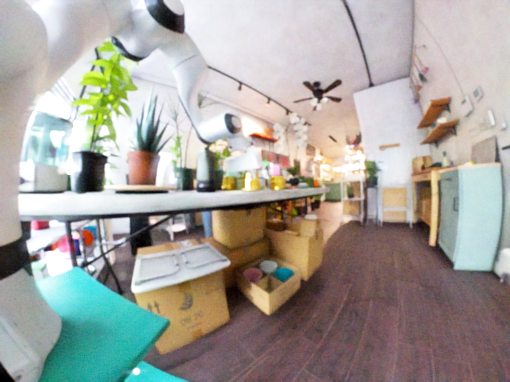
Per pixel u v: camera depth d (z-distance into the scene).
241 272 0.849
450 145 0.924
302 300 0.677
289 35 1.375
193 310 0.419
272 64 1.945
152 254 0.538
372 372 0.182
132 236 0.471
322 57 1.713
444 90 0.771
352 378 0.187
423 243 0.969
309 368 0.267
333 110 3.374
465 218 0.465
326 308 0.581
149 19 0.138
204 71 0.327
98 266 0.576
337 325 0.451
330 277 0.873
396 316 0.382
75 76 0.687
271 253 1.142
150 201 0.296
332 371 0.236
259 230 1.104
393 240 1.249
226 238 0.952
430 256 0.726
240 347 0.379
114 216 0.257
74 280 0.112
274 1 0.907
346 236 1.664
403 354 0.192
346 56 1.604
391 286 0.602
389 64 1.513
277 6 0.968
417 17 0.580
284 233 1.133
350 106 3.072
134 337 0.079
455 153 0.842
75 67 0.625
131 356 0.055
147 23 0.143
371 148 2.334
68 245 0.204
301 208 3.253
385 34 1.032
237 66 1.958
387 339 0.288
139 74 1.640
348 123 4.074
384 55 1.376
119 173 1.588
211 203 0.424
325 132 5.006
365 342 0.317
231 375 0.248
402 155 1.898
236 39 1.426
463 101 0.522
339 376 0.209
